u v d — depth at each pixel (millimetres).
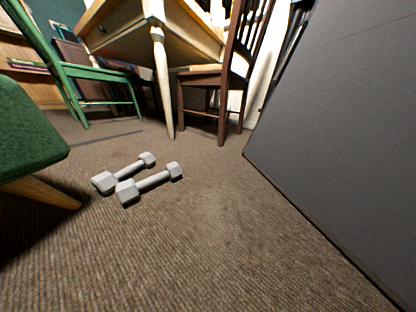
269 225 281
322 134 282
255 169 501
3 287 169
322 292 187
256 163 496
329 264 221
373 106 212
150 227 258
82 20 697
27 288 170
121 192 278
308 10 520
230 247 234
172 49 711
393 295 178
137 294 172
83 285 176
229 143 760
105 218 269
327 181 266
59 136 210
